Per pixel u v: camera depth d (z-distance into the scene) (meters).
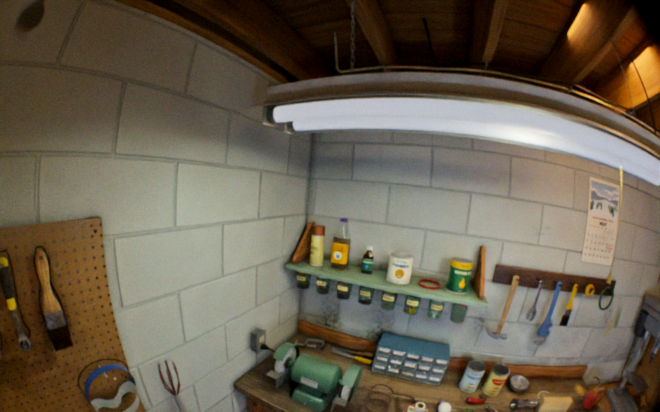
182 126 0.645
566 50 0.367
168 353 0.673
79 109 0.363
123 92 0.457
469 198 1.002
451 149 1.017
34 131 0.274
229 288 0.926
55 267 0.348
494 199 0.937
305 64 1.032
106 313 0.468
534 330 0.831
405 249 1.172
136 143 0.527
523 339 0.863
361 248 1.283
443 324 1.092
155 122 0.563
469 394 0.839
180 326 0.723
